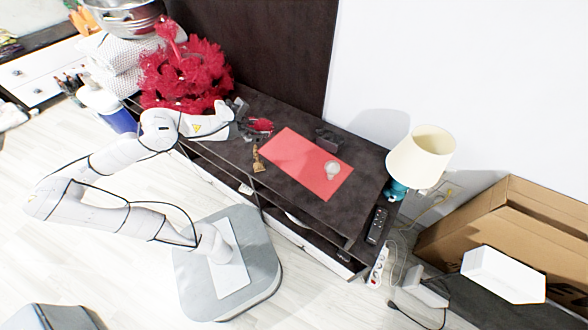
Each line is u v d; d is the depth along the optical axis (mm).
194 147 1192
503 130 732
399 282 1228
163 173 1699
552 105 618
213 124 603
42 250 1380
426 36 679
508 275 673
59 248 1385
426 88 783
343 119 1119
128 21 1020
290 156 961
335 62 923
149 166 1742
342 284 1229
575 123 616
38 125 2052
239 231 1119
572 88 573
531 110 653
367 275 1252
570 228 802
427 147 841
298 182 886
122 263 1323
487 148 802
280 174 911
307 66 993
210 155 1156
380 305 1168
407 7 657
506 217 758
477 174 896
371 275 1215
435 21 641
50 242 1409
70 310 1096
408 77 793
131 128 1772
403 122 930
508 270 681
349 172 905
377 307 1163
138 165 1750
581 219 759
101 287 1251
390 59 787
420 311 1148
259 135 684
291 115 1117
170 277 1272
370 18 734
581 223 768
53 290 1248
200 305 937
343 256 1023
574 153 664
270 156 964
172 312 1173
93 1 1091
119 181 1667
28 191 1635
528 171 775
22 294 1240
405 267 1272
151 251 1360
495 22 572
